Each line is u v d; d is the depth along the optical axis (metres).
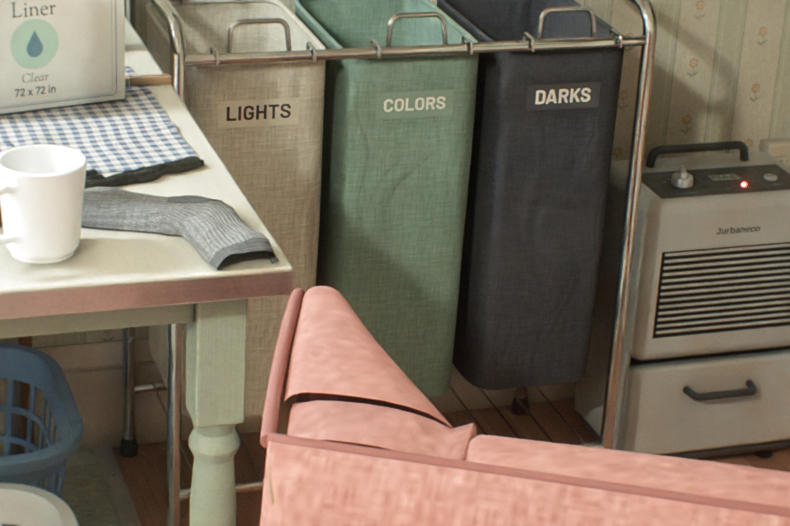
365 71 2.778
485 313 3.010
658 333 3.186
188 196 1.918
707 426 3.295
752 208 3.153
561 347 3.068
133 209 1.885
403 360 2.985
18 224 1.777
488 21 3.154
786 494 1.167
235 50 3.035
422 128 2.840
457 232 2.927
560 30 3.145
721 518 1.148
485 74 2.895
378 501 1.170
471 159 2.978
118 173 1.998
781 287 3.230
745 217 3.154
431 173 2.874
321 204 2.940
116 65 2.222
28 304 1.751
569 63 2.874
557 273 3.011
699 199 3.129
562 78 2.881
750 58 3.418
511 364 3.050
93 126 2.154
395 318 2.952
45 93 2.186
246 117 2.745
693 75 3.395
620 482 1.174
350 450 1.193
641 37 2.865
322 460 1.188
